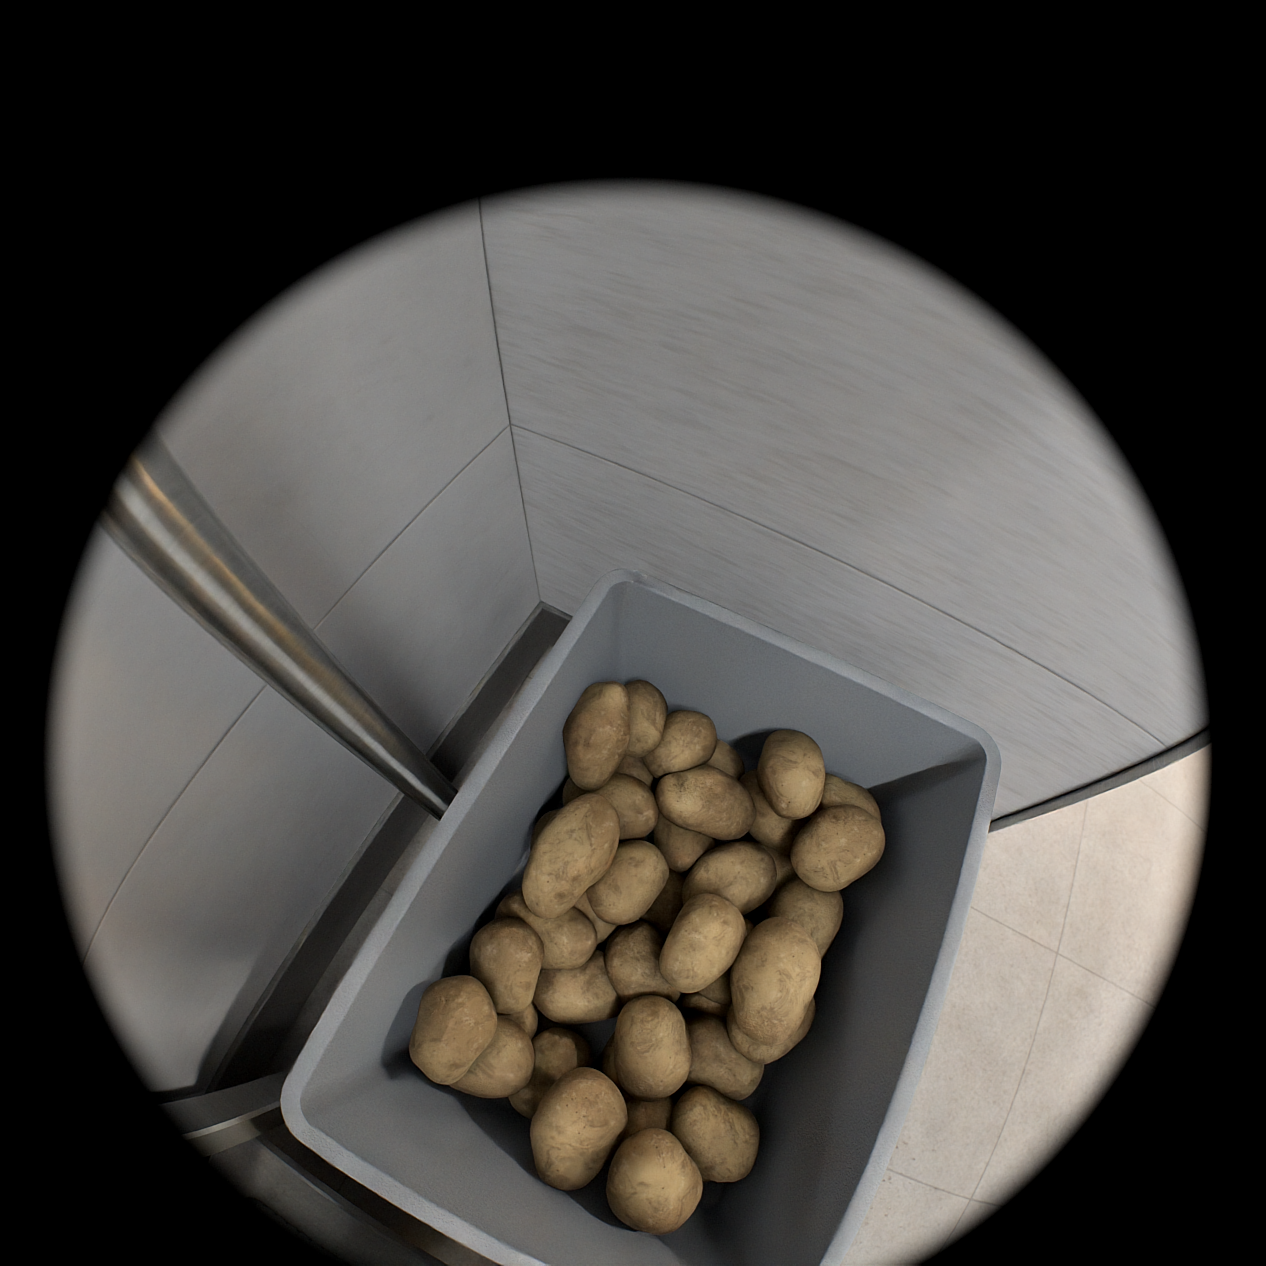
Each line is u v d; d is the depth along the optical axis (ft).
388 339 0.784
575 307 0.878
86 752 0.640
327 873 1.451
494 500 1.333
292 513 0.810
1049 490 0.740
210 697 0.831
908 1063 0.859
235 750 0.939
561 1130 0.952
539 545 1.611
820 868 1.187
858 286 0.638
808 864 1.202
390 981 0.977
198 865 0.966
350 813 1.425
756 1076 1.144
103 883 0.749
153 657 0.695
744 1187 1.117
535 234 0.769
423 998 1.034
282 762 1.079
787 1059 1.280
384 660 1.248
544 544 1.594
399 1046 1.178
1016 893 1.846
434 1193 0.779
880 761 1.339
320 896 1.469
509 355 1.040
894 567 1.045
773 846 1.371
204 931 1.056
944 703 1.305
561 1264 0.739
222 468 0.653
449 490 1.152
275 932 1.327
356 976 0.873
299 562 0.876
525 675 2.052
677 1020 1.133
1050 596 0.898
